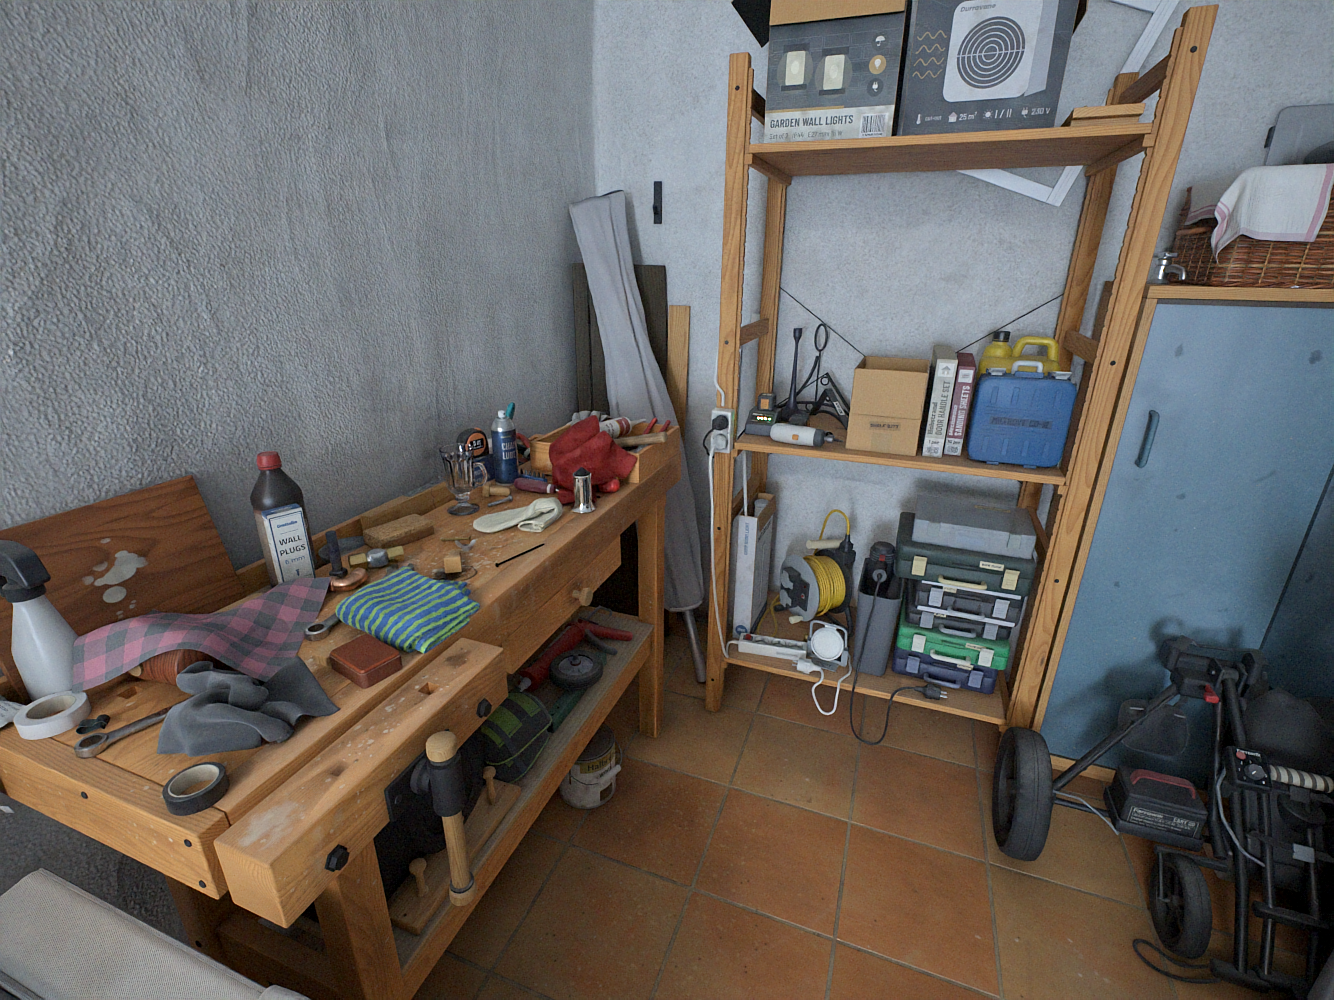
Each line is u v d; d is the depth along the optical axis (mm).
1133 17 1524
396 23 1276
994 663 1719
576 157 1981
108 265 880
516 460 1481
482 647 870
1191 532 1496
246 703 692
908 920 1392
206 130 973
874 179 1830
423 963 977
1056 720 1763
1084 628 1655
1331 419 1336
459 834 740
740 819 1640
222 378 1046
